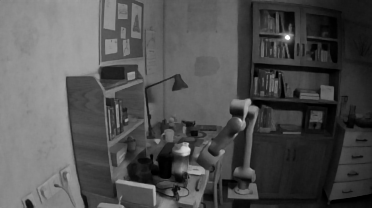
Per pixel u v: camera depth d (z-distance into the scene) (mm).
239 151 2648
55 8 960
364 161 1926
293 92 2385
